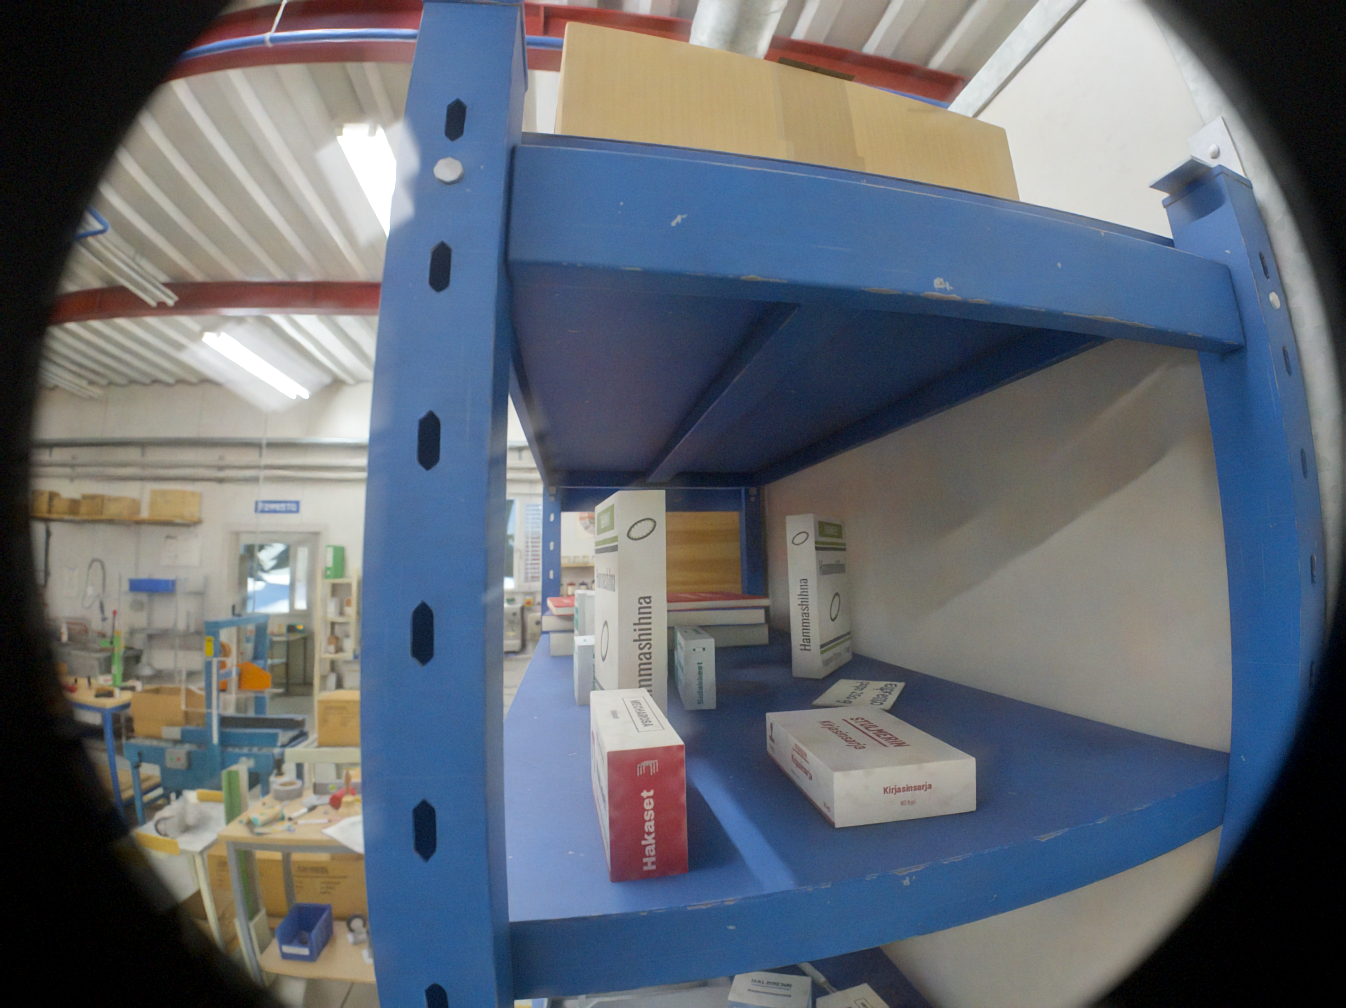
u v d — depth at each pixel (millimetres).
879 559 678
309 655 7988
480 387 154
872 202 203
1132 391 353
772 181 196
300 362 4951
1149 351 339
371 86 2031
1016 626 457
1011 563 466
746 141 294
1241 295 239
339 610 5332
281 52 1598
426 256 156
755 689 515
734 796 276
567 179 181
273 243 3120
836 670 593
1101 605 375
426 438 186
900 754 256
